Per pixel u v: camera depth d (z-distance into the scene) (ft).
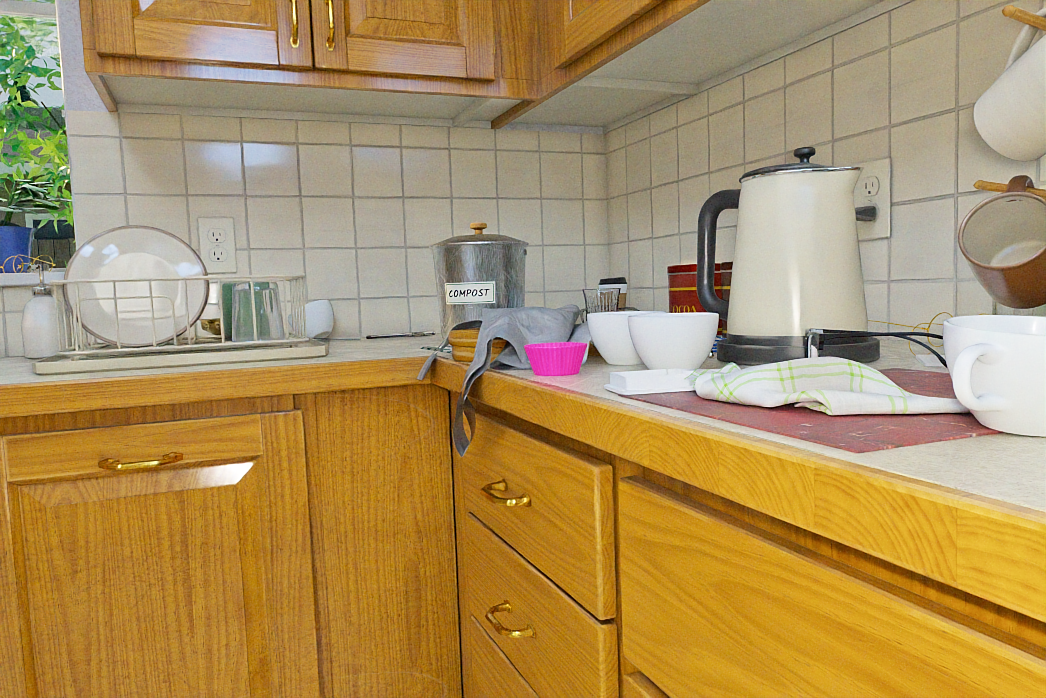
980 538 1.045
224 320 4.432
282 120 5.389
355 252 5.632
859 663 1.355
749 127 4.627
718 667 1.758
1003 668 1.099
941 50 3.395
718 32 4.020
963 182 3.337
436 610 4.022
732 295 2.991
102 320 3.824
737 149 4.745
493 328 3.040
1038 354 1.367
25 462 3.239
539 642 2.805
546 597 2.713
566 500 2.495
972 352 1.383
